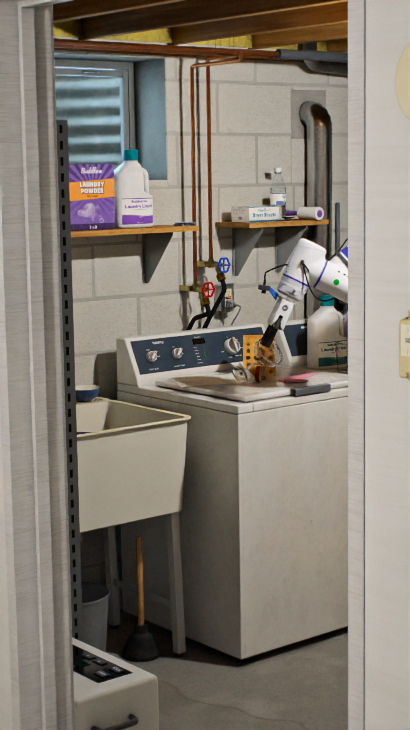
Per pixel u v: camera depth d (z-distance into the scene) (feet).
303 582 15.748
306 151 18.589
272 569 15.412
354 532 6.098
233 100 17.682
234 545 15.128
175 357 16.672
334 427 15.813
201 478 15.470
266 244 18.298
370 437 5.967
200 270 17.621
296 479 15.508
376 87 5.728
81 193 15.726
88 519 14.519
